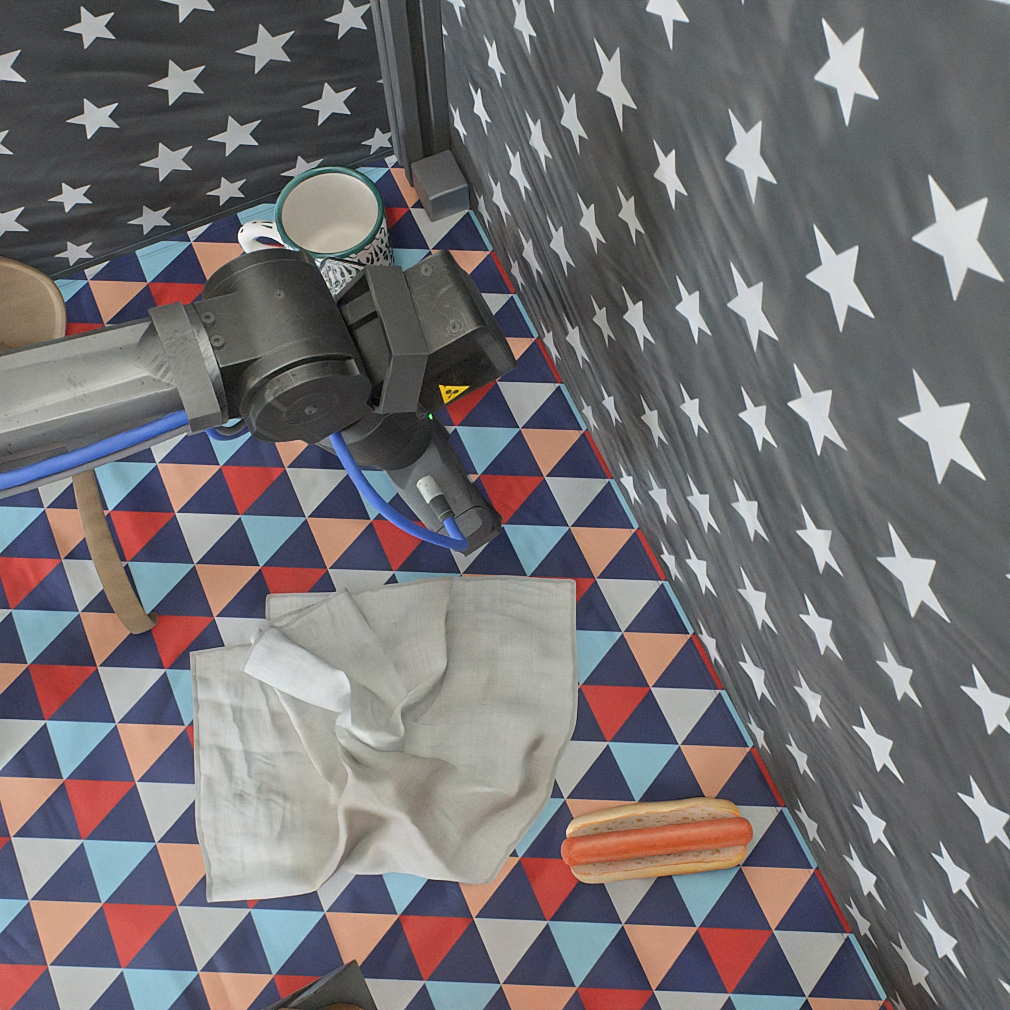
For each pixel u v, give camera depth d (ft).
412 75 2.524
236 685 2.476
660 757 2.426
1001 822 1.407
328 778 2.372
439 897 2.327
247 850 2.331
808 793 2.185
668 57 1.404
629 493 2.562
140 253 2.869
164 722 2.453
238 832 2.351
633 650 2.508
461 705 2.433
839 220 1.173
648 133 1.568
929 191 1.003
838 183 1.144
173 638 2.518
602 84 1.658
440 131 2.761
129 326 1.427
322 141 2.794
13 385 1.354
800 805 2.278
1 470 1.362
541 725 2.399
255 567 2.576
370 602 2.539
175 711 2.461
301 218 2.744
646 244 1.764
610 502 2.631
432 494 1.937
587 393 2.547
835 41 1.046
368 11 2.456
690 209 1.538
